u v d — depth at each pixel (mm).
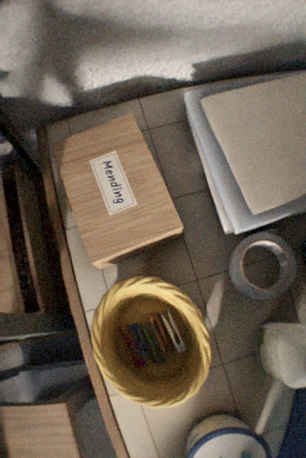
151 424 534
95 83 627
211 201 627
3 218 497
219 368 557
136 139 573
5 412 502
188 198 628
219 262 600
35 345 1417
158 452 520
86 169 560
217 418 503
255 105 584
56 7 416
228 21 545
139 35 533
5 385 1369
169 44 576
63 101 648
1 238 486
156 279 521
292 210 559
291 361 406
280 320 575
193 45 595
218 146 579
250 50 645
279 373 438
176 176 639
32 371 1250
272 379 551
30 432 495
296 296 585
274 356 455
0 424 496
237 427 434
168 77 675
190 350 556
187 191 632
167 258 602
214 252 605
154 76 659
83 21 464
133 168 560
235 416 533
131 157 565
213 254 604
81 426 1108
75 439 498
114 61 582
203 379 486
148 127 664
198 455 422
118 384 480
